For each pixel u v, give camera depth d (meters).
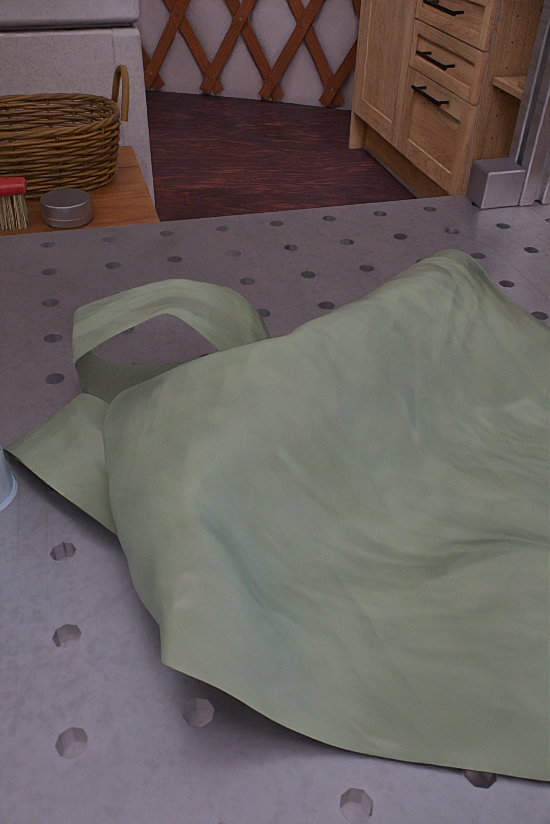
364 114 2.854
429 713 0.296
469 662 0.310
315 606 0.318
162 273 0.593
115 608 0.340
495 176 0.684
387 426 0.384
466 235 0.658
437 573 0.349
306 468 0.346
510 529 0.378
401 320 0.392
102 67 1.221
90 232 0.649
